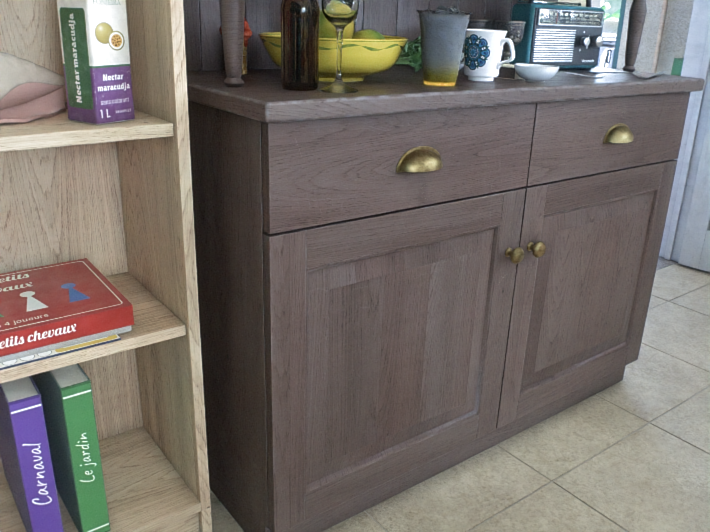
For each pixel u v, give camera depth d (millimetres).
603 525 1363
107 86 979
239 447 1250
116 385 1416
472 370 1416
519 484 1479
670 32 3068
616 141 1440
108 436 1441
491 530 1342
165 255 1158
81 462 1107
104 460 1367
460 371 1386
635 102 1477
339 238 1083
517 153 1285
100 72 964
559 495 1447
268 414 1121
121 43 983
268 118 914
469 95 1129
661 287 2598
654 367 1995
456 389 1397
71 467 1105
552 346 1573
